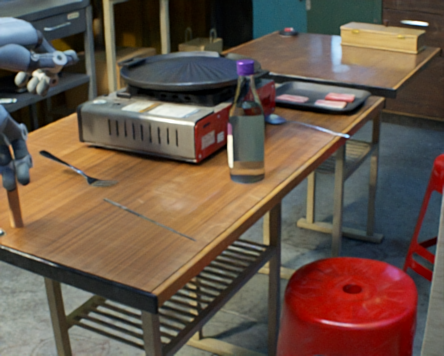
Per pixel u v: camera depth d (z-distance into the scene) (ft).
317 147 4.555
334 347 4.295
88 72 10.058
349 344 4.260
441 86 11.836
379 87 5.995
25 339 6.700
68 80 9.820
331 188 10.066
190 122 4.167
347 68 6.630
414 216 9.098
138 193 3.930
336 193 7.026
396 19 11.832
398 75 6.365
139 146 4.408
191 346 6.595
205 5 15.406
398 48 7.366
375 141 7.976
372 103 5.493
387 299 4.502
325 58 7.054
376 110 5.462
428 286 7.424
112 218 3.632
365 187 10.062
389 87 5.972
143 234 3.451
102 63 10.764
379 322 4.243
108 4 9.872
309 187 8.647
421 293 7.299
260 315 7.068
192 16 15.225
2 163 3.397
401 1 11.661
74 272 3.121
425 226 8.806
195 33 15.464
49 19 9.017
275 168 4.227
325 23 12.561
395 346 4.283
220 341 6.519
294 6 13.065
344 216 9.181
